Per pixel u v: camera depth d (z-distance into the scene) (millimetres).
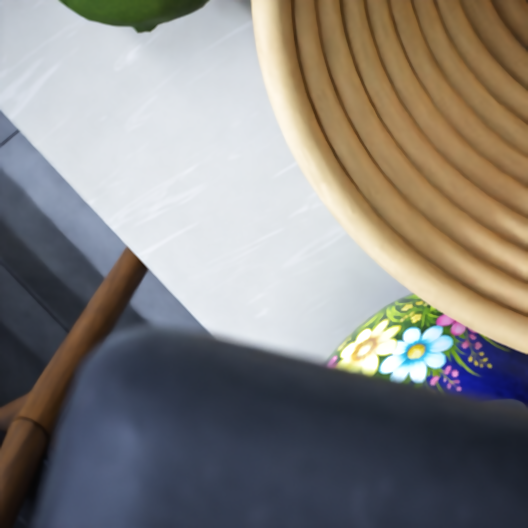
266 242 431
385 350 364
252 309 453
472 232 314
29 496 1099
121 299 1217
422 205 311
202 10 381
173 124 412
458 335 363
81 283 1534
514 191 323
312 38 282
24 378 1687
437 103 322
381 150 305
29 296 1580
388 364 357
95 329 1185
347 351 378
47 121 429
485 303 307
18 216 1497
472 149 322
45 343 1627
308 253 429
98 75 409
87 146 430
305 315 447
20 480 1053
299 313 447
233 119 403
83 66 409
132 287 1232
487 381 348
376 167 304
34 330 1618
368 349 369
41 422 1111
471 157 321
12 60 416
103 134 424
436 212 312
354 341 382
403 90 312
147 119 414
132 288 1232
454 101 322
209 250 442
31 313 1599
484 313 306
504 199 324
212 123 407
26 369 1673
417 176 310
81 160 435
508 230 319
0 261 1557
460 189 317
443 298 306
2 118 1408
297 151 291
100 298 1208
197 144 414
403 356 358
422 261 305
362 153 300
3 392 1722
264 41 275
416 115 316
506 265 315
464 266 310
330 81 292
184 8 332
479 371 351
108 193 440
